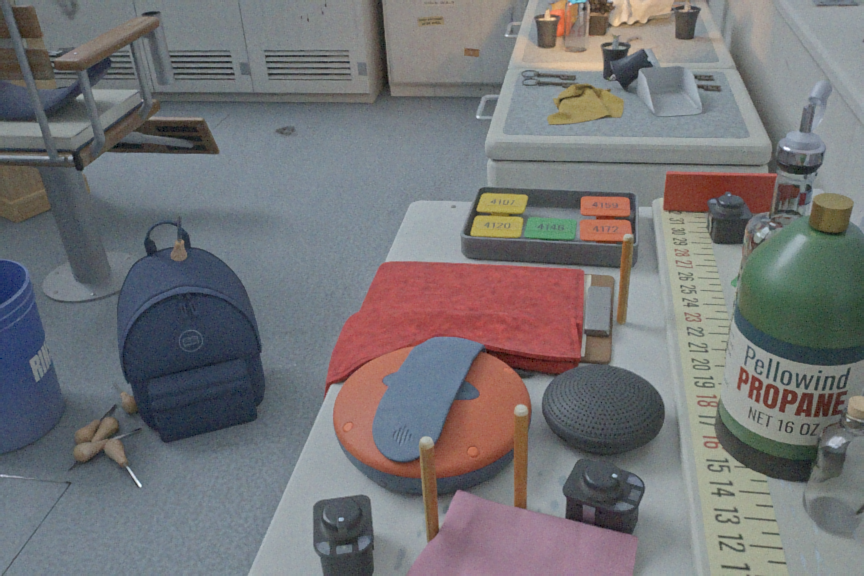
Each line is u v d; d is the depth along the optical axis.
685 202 0.977
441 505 0.630
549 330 0.793
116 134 2.239
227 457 1.852
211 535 1.660
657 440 0.679
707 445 0.645
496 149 1.743
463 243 0.941
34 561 1.626
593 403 0.656
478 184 3.027
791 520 0.578
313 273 2.533
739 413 0.611
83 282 2.527
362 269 2.539
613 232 0.931
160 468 1.832
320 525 0.574
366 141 3.446
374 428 0.632
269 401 2.014
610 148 1.699
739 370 0.599
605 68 2.019
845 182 1.538
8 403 1.841
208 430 1.922
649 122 1.776
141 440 1.915
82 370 2.162
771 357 0.567
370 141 3.443
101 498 1.763
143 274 1.848
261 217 2.883
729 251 0.900
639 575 0.567
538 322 0.803
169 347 1.833
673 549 0.584
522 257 0.932
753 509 0.588
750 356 0.583
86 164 2.110
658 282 0.887
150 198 3.065
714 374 0.720
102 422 1.919
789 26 1.904
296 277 2.517
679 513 0.612
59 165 2.117
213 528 1.675
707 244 0.915
